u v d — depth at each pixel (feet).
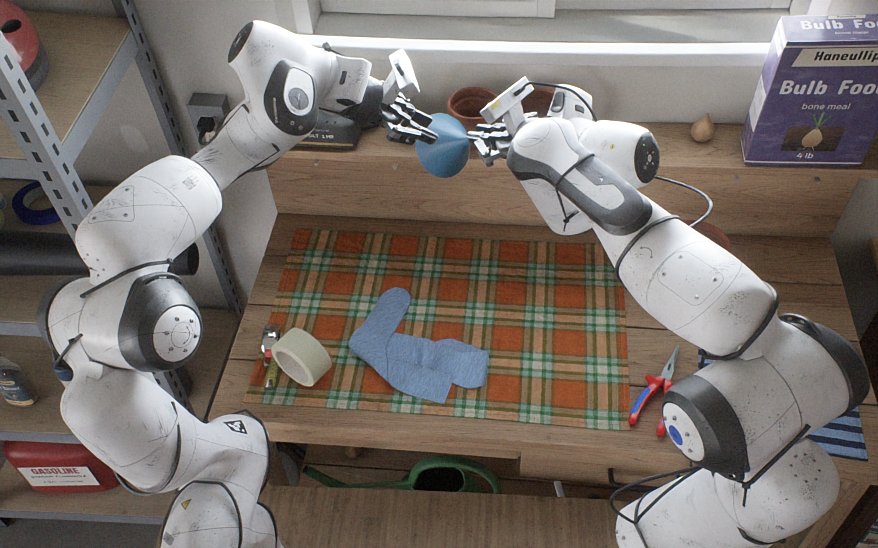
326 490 5.293
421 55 5.067
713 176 5.597
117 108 5.805
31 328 5.517
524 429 5.002
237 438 4.042
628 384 5.183
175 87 5.608
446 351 5.368
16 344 7.145
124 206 3.383
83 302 3.387
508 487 7.188
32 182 6.352
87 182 6.380
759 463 3.016
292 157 5.379
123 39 5.051
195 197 3.541
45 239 5.422
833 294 5.595
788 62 4.550
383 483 6.567
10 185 6.335
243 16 5.144
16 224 6.068
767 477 3.060
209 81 5.537
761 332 2.961
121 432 3.424
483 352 5.310
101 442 3.431
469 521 5.123
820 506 3.041
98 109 4.777
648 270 3.200
